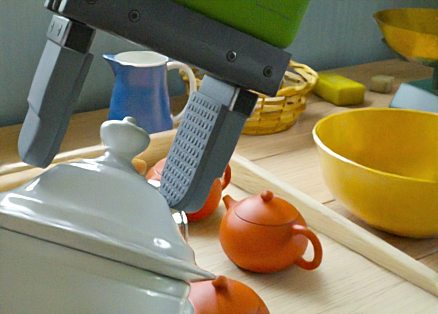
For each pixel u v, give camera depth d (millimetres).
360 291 690
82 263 256
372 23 1615
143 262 259
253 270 706
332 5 1520
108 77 1249
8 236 265
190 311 297
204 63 283
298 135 1152
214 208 807
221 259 737
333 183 832
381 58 1675
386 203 779
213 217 826
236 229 700
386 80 1382
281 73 295
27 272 256
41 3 1130
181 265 264
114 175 285
